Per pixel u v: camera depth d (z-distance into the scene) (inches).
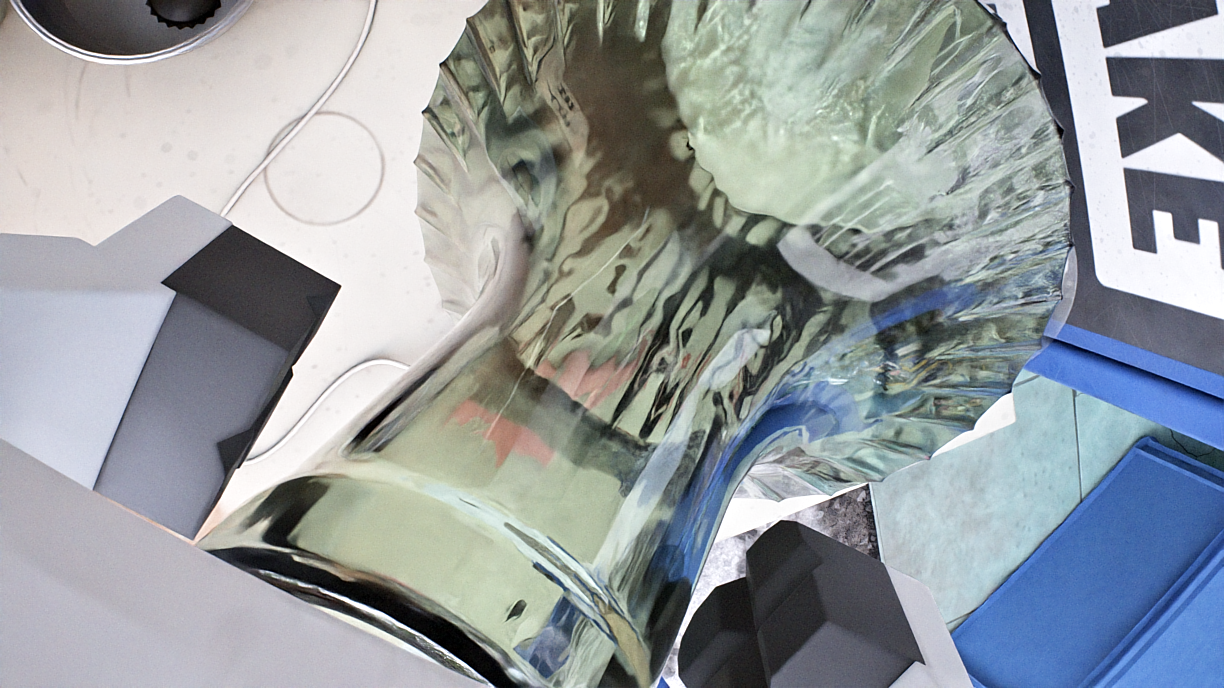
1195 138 25.54
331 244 17.19
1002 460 62.95
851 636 2.81
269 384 2.47
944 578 64.12
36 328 2.02
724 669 3.15
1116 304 31.61
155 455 2.55
